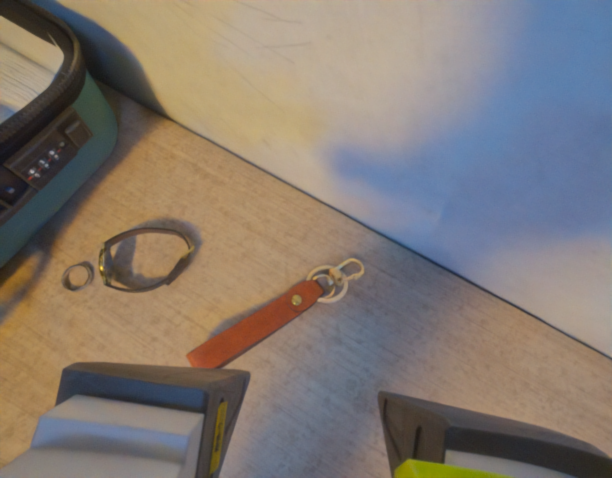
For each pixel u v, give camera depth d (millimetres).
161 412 64
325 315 311
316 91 242
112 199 344
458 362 302
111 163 359
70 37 287
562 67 154
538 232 240
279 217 345
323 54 215
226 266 324
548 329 315
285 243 335
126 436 57
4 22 310
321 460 271
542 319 324
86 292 310
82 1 301
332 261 330
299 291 308
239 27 232
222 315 308
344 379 293
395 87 207
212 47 262
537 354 307
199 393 66
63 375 66
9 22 305
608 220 203
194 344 298
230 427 96
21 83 329
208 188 353
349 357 299
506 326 315
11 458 266
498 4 147
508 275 297
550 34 147
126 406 64
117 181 352
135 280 316
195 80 307
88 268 316
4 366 287
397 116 223
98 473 53
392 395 108
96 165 327
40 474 53
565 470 65
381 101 220
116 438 57
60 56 304
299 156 317
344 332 307
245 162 367
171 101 360
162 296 312
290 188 357
